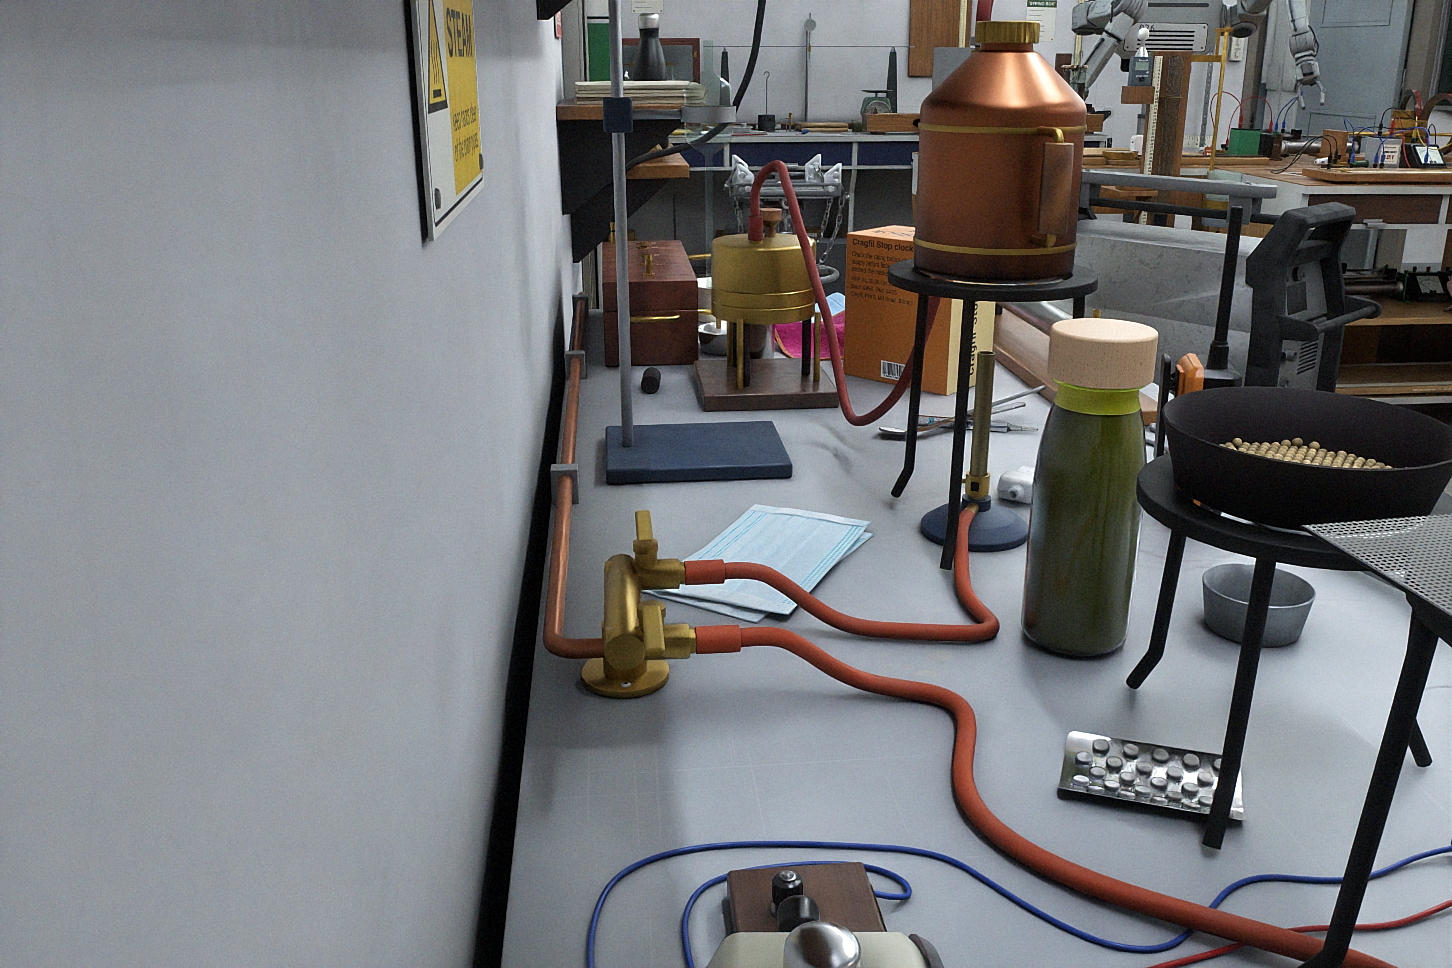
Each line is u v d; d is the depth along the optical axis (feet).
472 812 1.728
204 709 0.640
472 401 1.922
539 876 1.740
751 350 4.486
